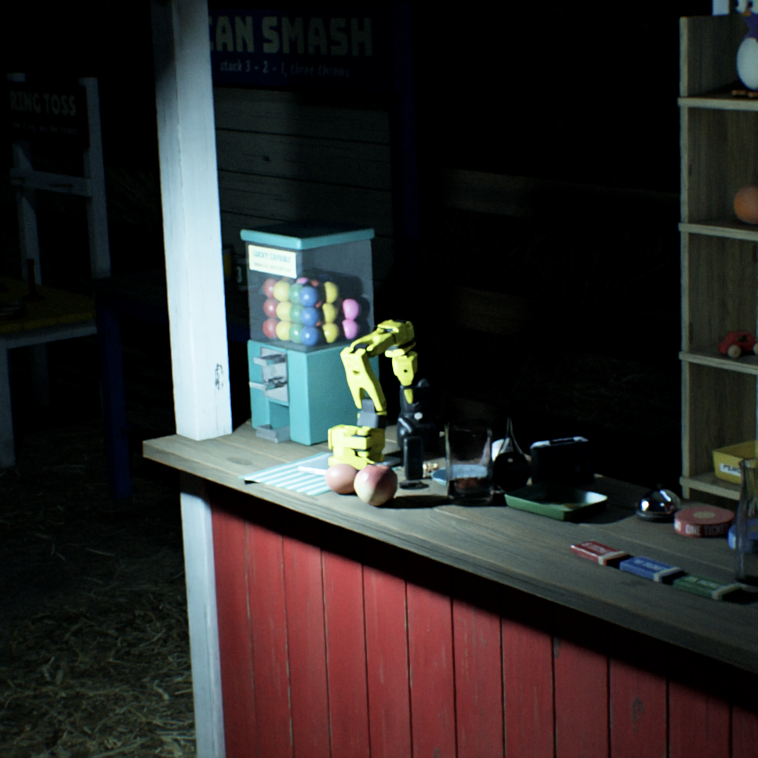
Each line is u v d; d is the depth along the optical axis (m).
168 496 7.074
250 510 4.128
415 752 3.788
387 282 6.365
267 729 4.220
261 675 4.203
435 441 4.061
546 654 3.420
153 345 8.020
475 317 6.324
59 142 7.948
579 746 3.389
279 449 4.113
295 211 6.710
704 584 3.126
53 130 7.971
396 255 6.261
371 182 6.337
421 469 3.838
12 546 6.552
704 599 3.092
